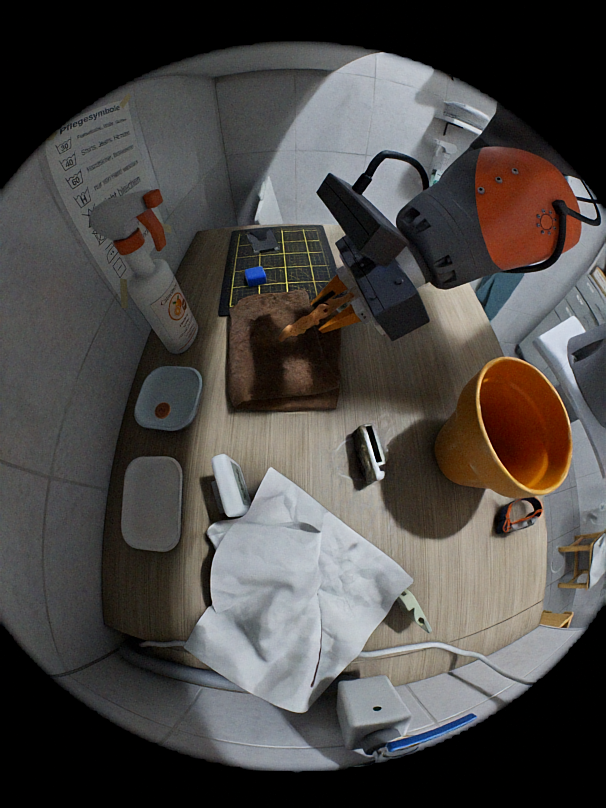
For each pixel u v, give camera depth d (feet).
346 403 1.056
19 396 0.485
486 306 3.542
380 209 2.637
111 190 0.691
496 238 0.458
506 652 0.515
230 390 1.001
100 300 0.832
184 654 0.632
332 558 0.785
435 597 0.723
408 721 0.258
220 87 1.120
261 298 1.178
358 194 0.524
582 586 1.838
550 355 1.116
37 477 0.540
